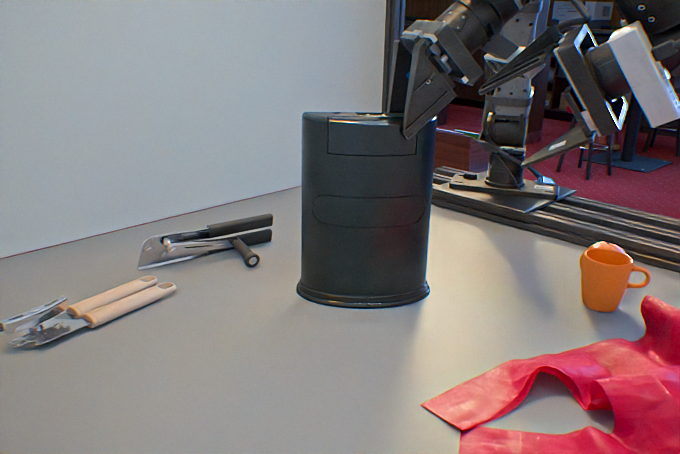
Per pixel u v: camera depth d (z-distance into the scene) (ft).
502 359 2.114
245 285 2.630
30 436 1.694
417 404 1.865
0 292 2.522
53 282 2.621
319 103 4.041
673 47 1.723
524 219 3.362
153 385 1.931
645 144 16.291
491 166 3.608
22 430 1.717
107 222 3.183
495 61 2.385
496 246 3.119
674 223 3.209
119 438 1.693
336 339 2.219
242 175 3.733
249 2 3.474
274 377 1.985
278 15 3.638
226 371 2.012
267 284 2.644
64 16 2.795
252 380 1.967
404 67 2.377
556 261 2.948
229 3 3.384
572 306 2.503
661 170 14.501
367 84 4.322
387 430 1.747
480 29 2.199
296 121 3.936
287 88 3.819
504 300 2.542
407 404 1.864
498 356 2.131
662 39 1.867
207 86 3.411
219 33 3.385
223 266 2.816
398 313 2.416
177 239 2.791
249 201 3.751
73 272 2.722
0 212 2.802
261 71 3.647
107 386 1.921
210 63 3.390
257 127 3.726
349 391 1.921
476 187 3.615
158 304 2.449
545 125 19.868
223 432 1.725
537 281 2.727
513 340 2.236
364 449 1.671
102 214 3.153
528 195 3.527
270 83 3.716
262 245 3.070
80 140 2.982
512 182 3.575
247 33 3.514
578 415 1.829
